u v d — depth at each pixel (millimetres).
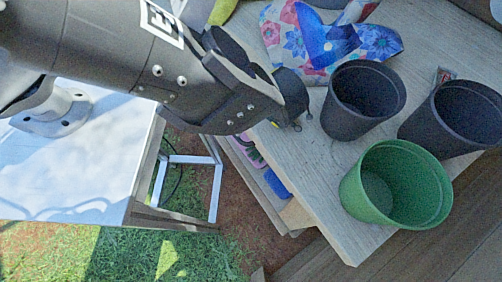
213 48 148
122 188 331
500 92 372
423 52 412
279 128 348
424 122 274
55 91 340
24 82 296
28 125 354
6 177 340
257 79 186
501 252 244
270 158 338
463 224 340
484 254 258
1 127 377
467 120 301
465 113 300
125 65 121
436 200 228
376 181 307
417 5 467
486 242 273
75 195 327
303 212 552
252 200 1168
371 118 251
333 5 454
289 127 349
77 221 312
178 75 145
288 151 332
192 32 159
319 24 348
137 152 355
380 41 347
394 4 470
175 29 138
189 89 156
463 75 388
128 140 364
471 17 450
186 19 153
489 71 391
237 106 192
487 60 402
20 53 95
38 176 340
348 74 309
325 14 459
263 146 337
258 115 223
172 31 135
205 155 1278
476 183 435
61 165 347
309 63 395
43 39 94
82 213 316
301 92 290
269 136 343
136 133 369
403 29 438
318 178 314
